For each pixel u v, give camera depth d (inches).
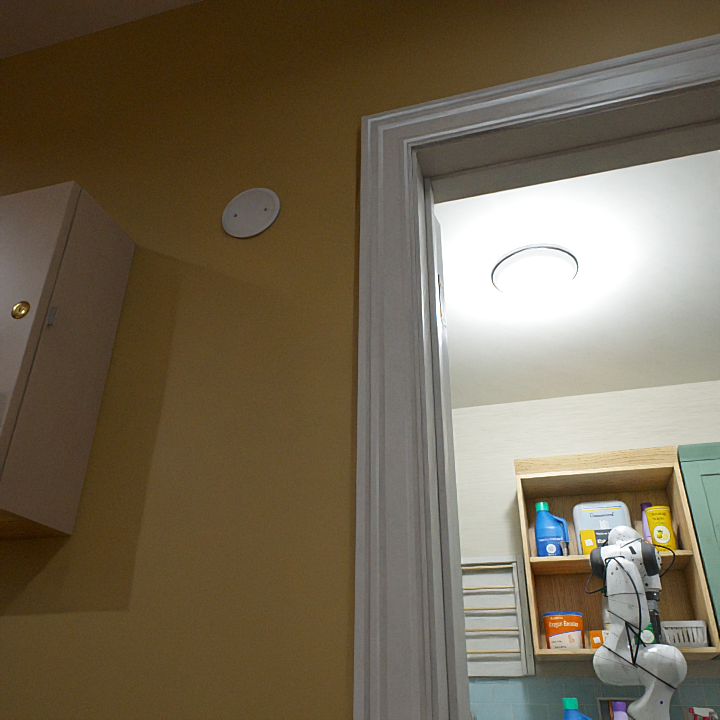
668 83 42.22
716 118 43.75
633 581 78.35
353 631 32.61
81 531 39.82
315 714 31.36
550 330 115.69
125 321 46.93
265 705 32.19
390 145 46.81
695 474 112.06
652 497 124.13
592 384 133.53
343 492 36.17
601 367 127.24
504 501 132.12
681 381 131.91
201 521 37.82
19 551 40.42
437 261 49.79
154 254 49.29
